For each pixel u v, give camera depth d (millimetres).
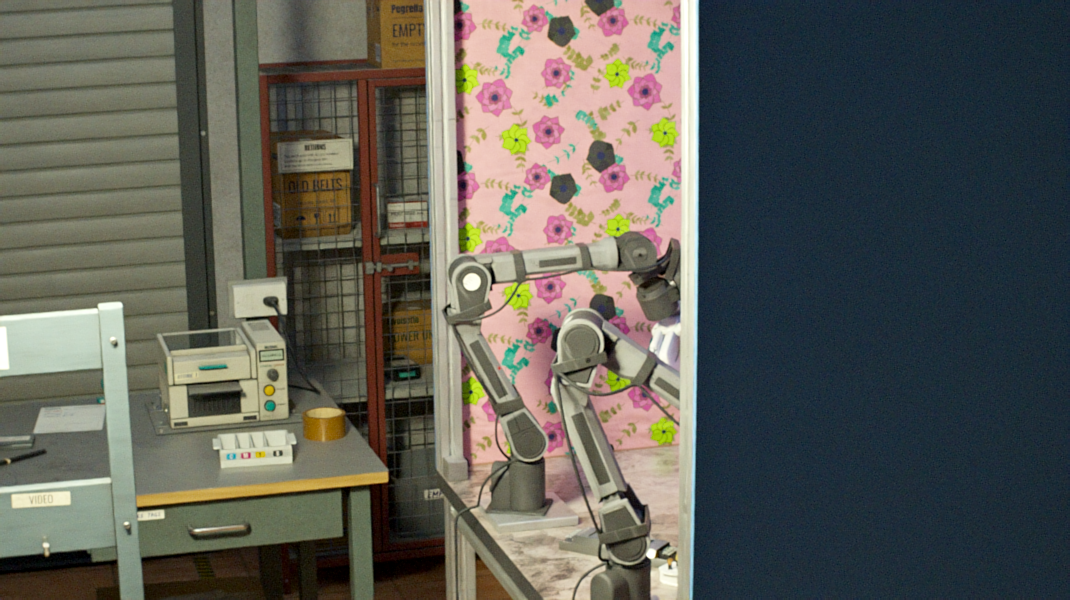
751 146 1827
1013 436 1990
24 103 4943
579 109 3063
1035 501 2019
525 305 3121
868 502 1960
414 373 5088
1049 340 1973
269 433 3499
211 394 3647
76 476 3348
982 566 2021
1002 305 1946
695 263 1845
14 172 4990
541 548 2732
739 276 1857
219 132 5163
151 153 5073
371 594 3430
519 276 2755
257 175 3923
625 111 3084
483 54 2998
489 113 3025
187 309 5194
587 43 3039
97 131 5017
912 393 1942
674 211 3150
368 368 4935
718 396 1883
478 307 2744
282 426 3666
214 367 3621
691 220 1846
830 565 1967
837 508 1952
